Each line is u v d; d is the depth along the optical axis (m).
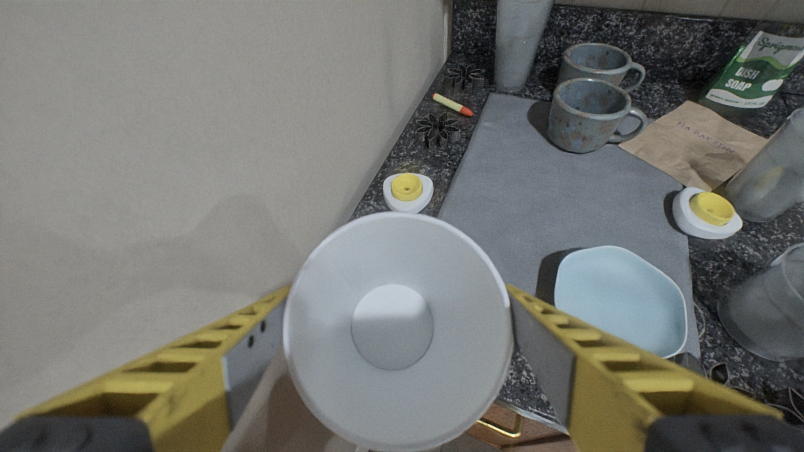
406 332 0.233
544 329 0.102
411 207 0.430
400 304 0.239
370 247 0.168
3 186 0.151
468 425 0.115
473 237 0.412
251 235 0.315
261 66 0.272
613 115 0.421
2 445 0.053
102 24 0.169
